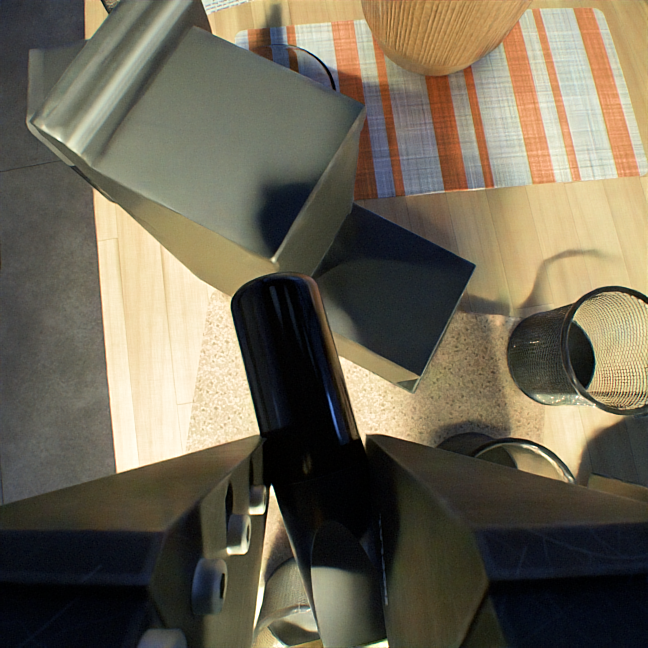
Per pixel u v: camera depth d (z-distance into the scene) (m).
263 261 0.180
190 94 0.184
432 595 0.051
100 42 0.164
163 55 0.183
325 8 0.435
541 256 0.396
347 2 0.436
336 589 0.108
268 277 0.118
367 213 0.277
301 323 0.116
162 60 0.184
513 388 0.374
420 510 0.058
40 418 1.324
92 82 0.164
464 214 0.402
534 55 0.426
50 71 0.281
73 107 0.163
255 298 0.116
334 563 0.107
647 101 0.421
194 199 0.176
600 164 0.408
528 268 0.394
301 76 0.185
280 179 0.177
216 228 0.174
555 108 0.417
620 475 0.368
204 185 0.177
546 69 0.423
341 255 0.272
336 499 0.107
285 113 0.182
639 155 0.410
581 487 0.053
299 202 0.175
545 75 0.422
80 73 0.162
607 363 0.382
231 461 0.076
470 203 0.404
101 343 1.359
